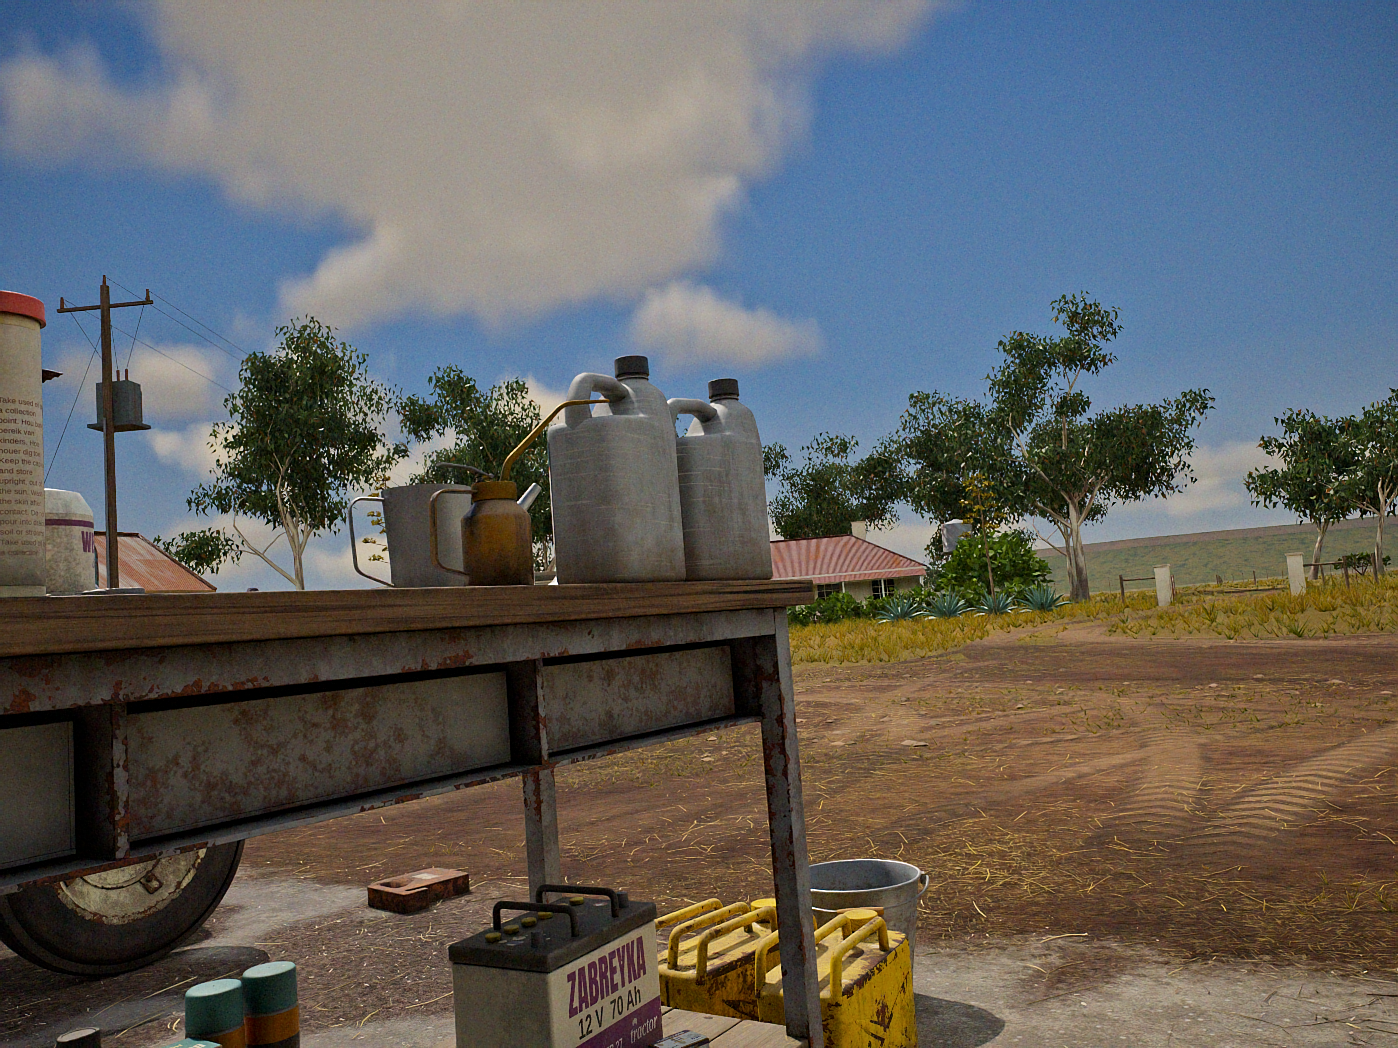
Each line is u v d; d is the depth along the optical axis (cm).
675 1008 188.9
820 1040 160.5
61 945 279.8
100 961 287.9
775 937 183.7
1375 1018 200.8
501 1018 144.6
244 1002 136.8
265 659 93.0
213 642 87.3
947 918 283.4
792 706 165.3
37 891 276.4
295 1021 138.2
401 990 260.1
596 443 136.3
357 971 278.4
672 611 137.8
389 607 100.9
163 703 138.7
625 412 145.9
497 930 155.0
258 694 149.8
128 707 135.1
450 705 118.9
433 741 116.3
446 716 118.2
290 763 101.9
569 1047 143.0
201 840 90.8
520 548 124.8
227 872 319.3
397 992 258.8
